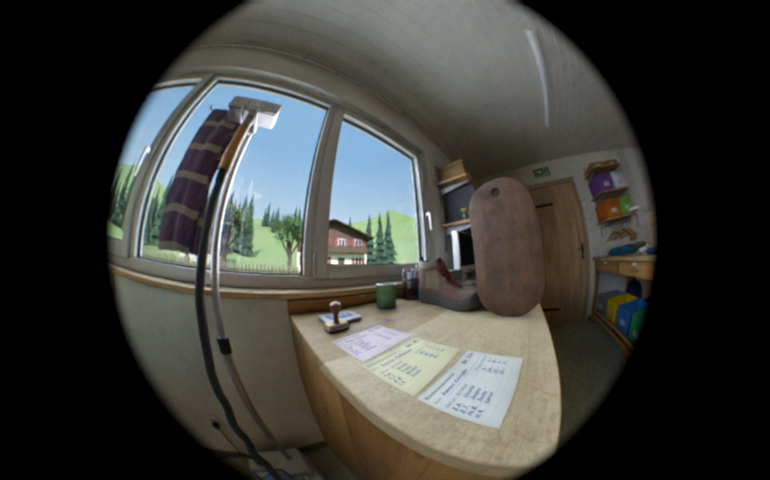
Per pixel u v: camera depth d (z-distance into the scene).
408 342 0.278
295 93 0.556
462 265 0.958
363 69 0.715
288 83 0.496
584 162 0.752
